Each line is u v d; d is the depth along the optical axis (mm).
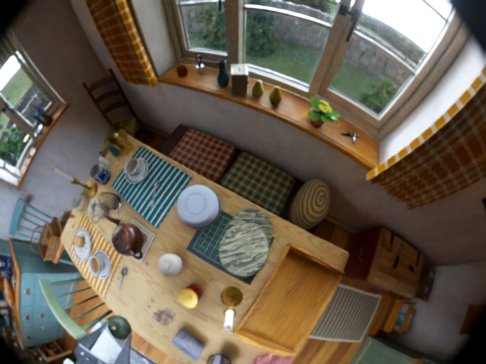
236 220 642
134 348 880
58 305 349
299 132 726
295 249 576
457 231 345
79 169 1209
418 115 345
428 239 625
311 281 550
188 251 608
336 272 535
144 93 1083
